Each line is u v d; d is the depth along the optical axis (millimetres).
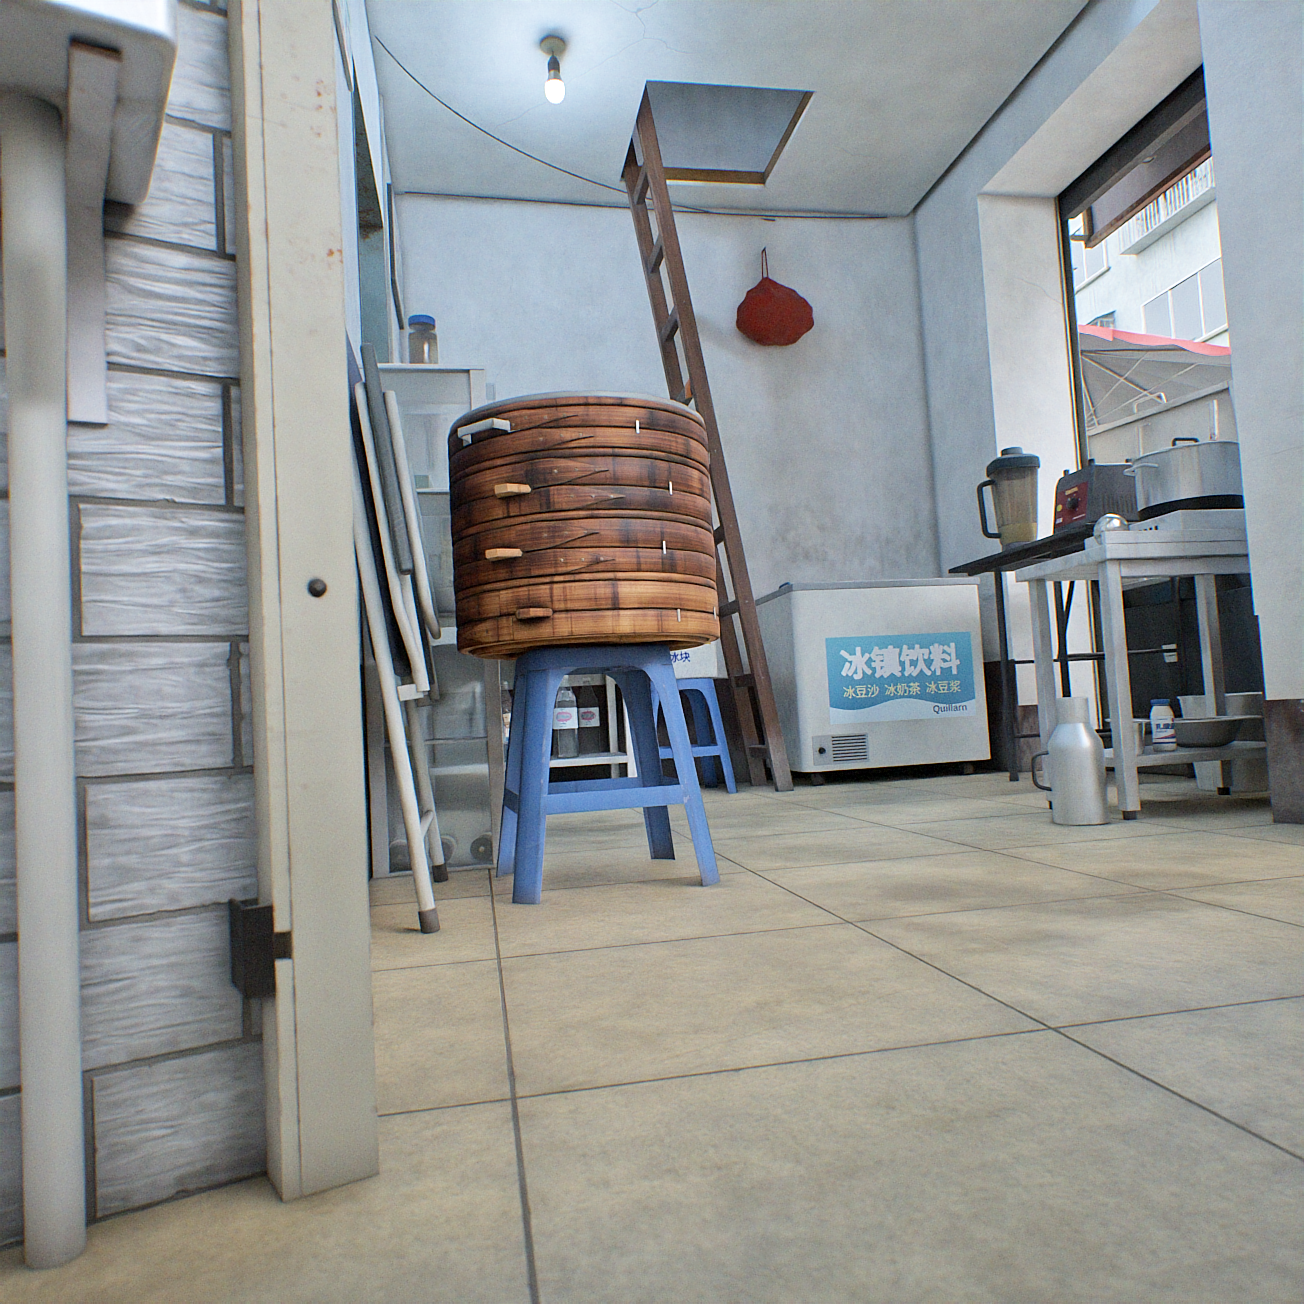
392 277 3627
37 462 619
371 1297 540
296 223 711
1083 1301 500
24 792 605
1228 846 1860
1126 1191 607
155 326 704
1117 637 2335
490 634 1723
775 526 4369
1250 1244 542
